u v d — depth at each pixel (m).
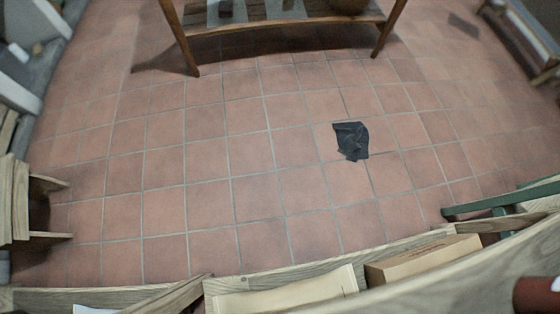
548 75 0.958
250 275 0.590
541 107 1.037
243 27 0.849
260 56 1.076
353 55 1.094
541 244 0.260
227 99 0.973
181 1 1.285
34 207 0.769
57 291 0.540
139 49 1.109
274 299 0.488
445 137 0.922
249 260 0.731
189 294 0.478
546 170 0.870
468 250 0.490
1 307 0.493
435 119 0.957
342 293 0.510
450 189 0.829
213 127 0.919
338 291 0.506
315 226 0.776
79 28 1.227
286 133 0.912
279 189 0.824
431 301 0.240
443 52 1.148
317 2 0.930
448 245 0.501
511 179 0.848
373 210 0.798
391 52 1.117
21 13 0.865
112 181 0.824
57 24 1.053
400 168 0.861
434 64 1.101
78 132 0.909
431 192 0.825
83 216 0.767
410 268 0.479
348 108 0.964
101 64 1.074
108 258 0.714
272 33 1.146
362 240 0.758
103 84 1.017
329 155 0.878
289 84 1.008
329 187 0.829
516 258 0.255
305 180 0.838
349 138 0.868
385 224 0.779
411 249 0.599
